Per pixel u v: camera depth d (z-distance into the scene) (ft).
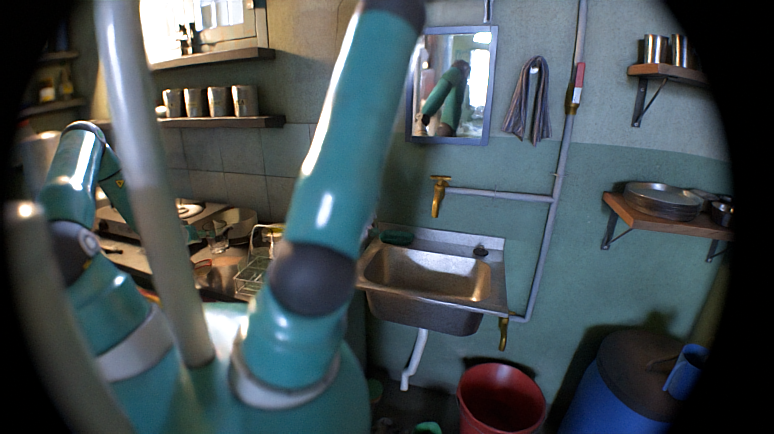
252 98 3.610
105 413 0.719
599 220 3.080
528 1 2.621
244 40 3.661
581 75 2.537
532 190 3.210
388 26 1.147
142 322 1.504
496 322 3.898
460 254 3.441
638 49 2.442
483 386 4.043
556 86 2.801
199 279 3.133
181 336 1.391
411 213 3.753
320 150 1.157
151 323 1.516
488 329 3.972
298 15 3.345
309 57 3.482
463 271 3.421
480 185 3.372
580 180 3.016
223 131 4.206
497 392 4.031
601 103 2.716
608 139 2.800
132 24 0.950
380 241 3.752
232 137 4.191
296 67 3.573
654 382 2.486
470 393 4.002
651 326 3.242
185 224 3.030
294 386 1.282
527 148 3.085
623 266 3.145
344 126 1.133
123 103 1.009
